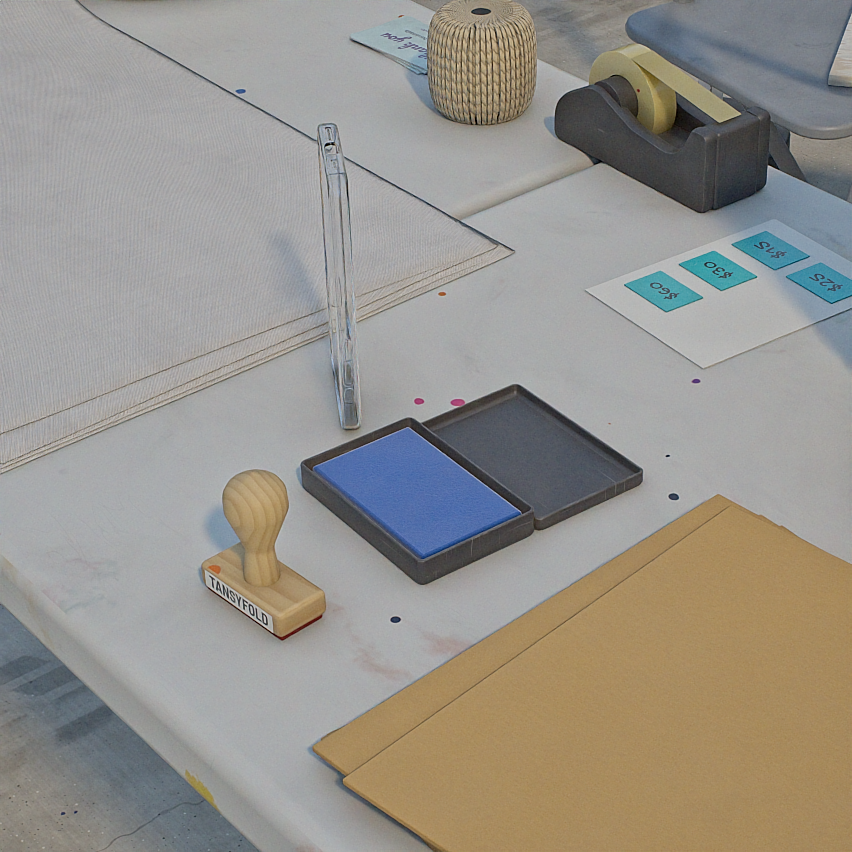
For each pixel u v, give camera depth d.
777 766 0.916
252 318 1.260
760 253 1.318
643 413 1.177
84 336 1.248
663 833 0.885
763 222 1.355
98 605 1.050
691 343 1.235
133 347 1.236
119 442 1.169
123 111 1.505
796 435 1.155
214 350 1.233
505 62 1.454
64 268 1.321
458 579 1.059
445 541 1.062
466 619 1.033
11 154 1.455
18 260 1.331
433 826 0.892
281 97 1.531
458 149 1.453
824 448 1.144
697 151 1.344
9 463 1.150
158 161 1.439
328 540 1.089
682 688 0.960
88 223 1.369
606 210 1.374
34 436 1.167
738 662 0.974
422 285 1.295
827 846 0.876
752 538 1.051
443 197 1.396
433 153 1.450
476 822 0.893
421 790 0.910
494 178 1.416
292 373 1.223
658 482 1.123
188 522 1.106
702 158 1.343
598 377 1.209
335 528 1.097
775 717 0.942
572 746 0.930
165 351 1.232
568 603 1.019
